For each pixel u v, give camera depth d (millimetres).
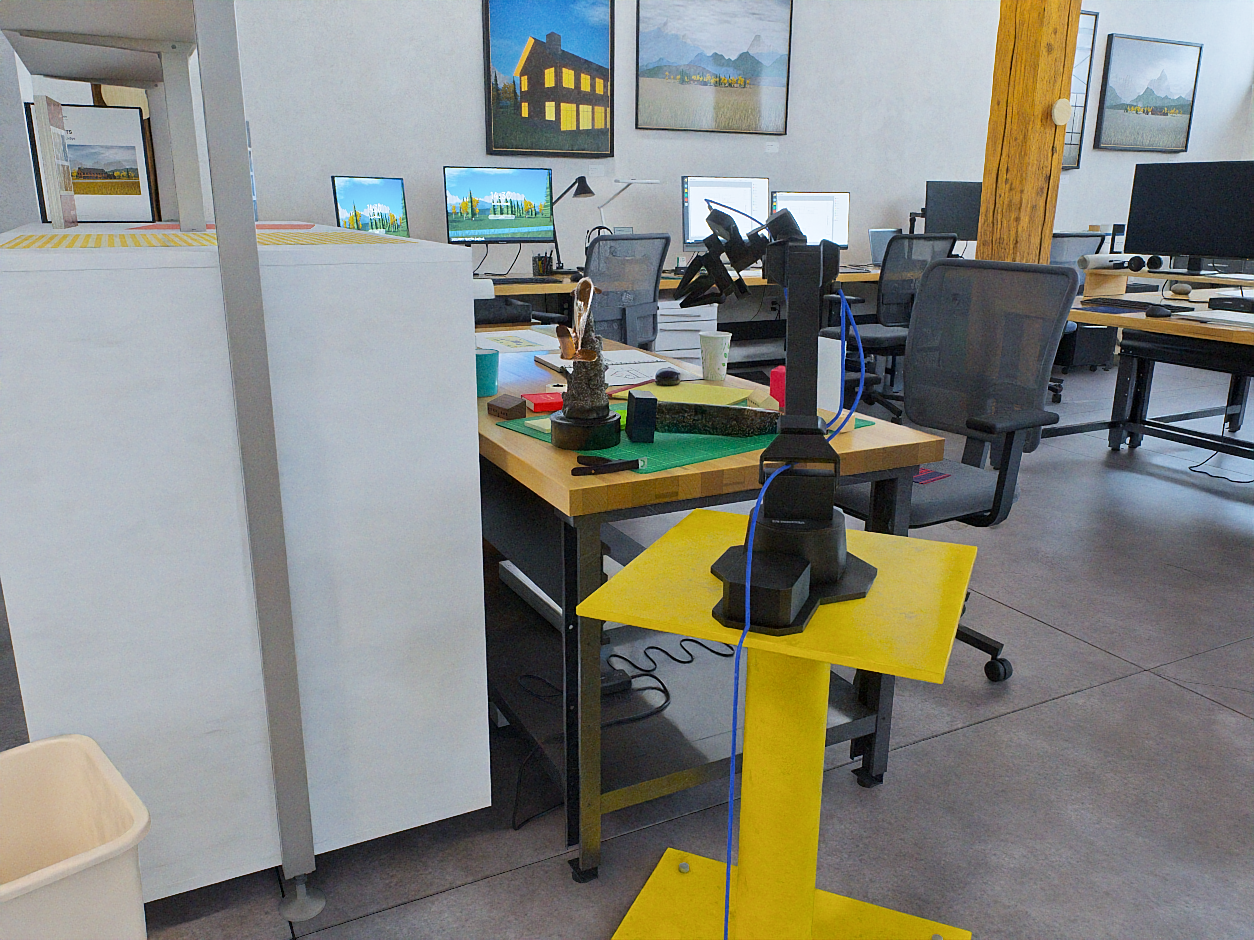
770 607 1112
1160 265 4339
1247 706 2375
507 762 2113
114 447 1387
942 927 1627
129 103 3164
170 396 1404
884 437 1807
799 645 1088
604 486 1497
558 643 2258
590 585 1574
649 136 5793
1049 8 4905
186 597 1483
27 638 1396
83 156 2530
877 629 1130
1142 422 4786
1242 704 2384
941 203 6492
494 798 1987
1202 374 6942
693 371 2476
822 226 6054
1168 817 1944
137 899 1111
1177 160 7959
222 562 1495
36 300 1300
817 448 1248
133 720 1492
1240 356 4192
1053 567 3264
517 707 1974
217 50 1296
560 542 1723
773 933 1385
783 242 1292
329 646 1607
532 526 1841
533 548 1850
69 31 1878
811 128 6293
